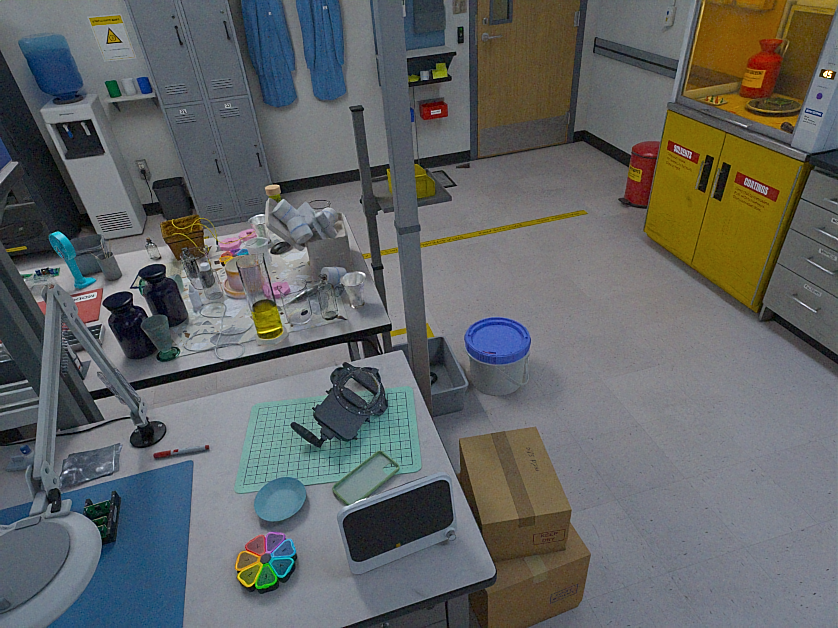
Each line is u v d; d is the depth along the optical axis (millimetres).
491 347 2585
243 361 1740
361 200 1918
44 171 3982
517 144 5212
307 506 1274
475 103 4884
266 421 1497
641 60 4339
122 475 1386
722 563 1939
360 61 4445
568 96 5095
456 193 4605
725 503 2124
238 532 1232
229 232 4292
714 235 3107
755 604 1827
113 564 1192
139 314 1705
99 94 4084
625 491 2191
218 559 1184
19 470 1424
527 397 2640
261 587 1104
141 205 4490
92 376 1706
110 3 3819
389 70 1291
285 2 4088
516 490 1637
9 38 3779
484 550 1158
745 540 2002
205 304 1979
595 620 1813
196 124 3937
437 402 2513
